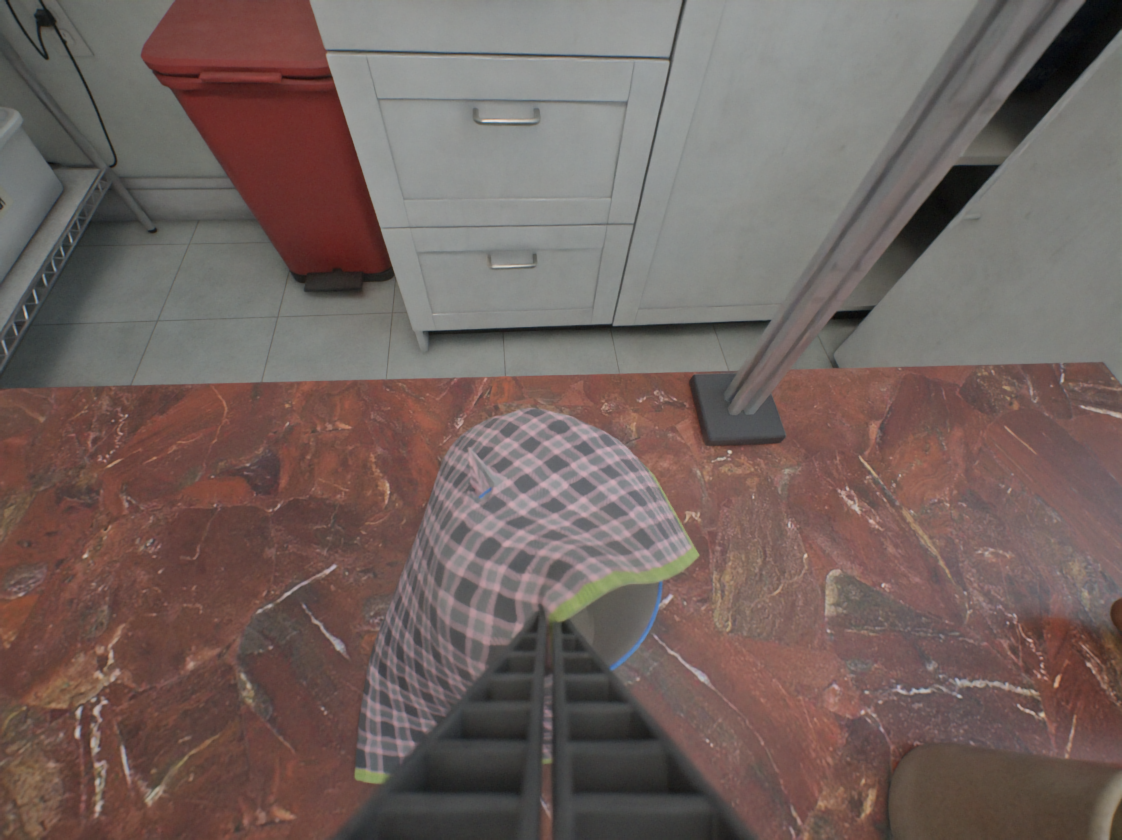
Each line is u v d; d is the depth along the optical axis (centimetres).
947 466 35.6
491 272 101.8
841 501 33.6
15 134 105.1
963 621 30.0
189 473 31.7
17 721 24.5
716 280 110.7
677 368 127.7
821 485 34.2
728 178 88.2
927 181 19.4
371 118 72.7
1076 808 17.2
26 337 119.8
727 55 70.6
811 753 26.0
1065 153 72.8
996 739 26.8
